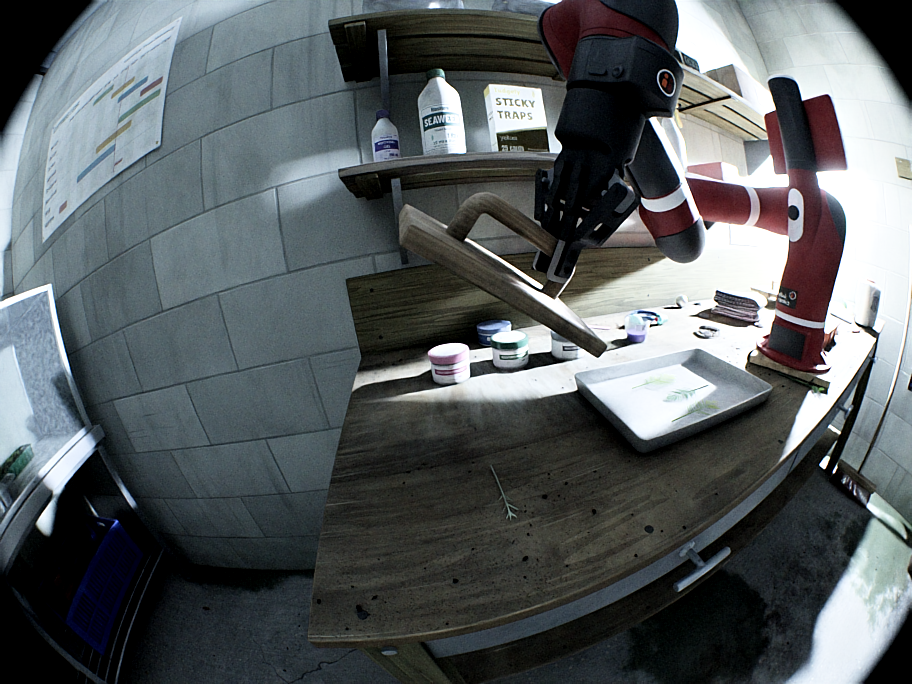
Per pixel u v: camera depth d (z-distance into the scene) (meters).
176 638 0.534
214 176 0.564
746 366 0.472
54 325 0.409
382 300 0.754
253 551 0.967
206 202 0.581
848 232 0.657
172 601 0.698
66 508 0.505
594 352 0.269
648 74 0.141
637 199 0.198
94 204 0.429
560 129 0.214
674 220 0.406
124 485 0.673
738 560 0.747
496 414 0.468
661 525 0.234
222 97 0.482
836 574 0.379
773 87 0.243
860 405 0.654
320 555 0.249
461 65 0.575
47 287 0.356
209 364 0.720
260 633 0.712
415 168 0.496
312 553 1.018
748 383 0.393
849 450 0.766
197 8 0.277
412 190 0.703
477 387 0.559
